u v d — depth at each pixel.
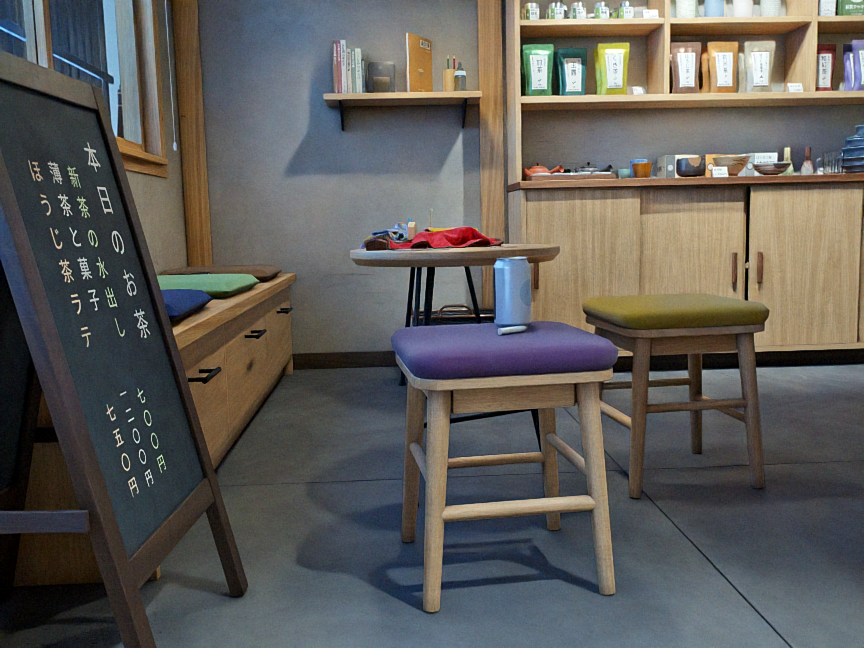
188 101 3.345
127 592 0.972
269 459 2.154
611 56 3.222
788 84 3.262
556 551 1.507
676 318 1.729
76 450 0.945
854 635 1.180
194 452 1.310
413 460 1.530
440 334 1.382
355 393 2.977
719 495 1.789
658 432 2.329
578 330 1.415
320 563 1.480
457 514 1.277
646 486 1.861
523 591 1.347
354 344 3.507
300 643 1.197
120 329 1.151
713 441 2.221
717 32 3.365
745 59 3.261
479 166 3.444
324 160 3.408
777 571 1.399
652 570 1.416
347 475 1.999
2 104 0.982
